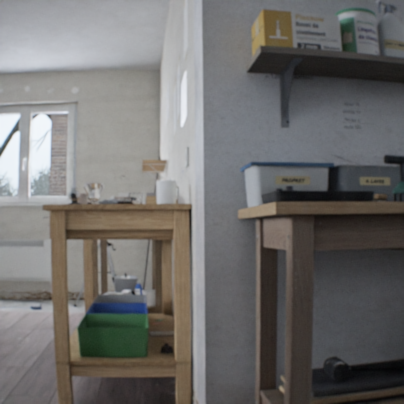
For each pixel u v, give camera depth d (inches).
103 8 166.11
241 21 74.40
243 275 73.19
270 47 65.02
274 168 65.68
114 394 94.20
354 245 55.26
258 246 69.68
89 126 235.59
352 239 55.26
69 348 87.75
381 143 75.88
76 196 90.00
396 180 67.44
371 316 74.88
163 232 91.17
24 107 236.33
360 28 69.00
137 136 237.58
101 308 121.61
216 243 72.97
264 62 69.26
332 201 55.29
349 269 74.74
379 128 75.94
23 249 227.61
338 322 74.34
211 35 73.88
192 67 87.89
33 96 233.41
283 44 66.71
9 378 100.75
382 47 72.07
